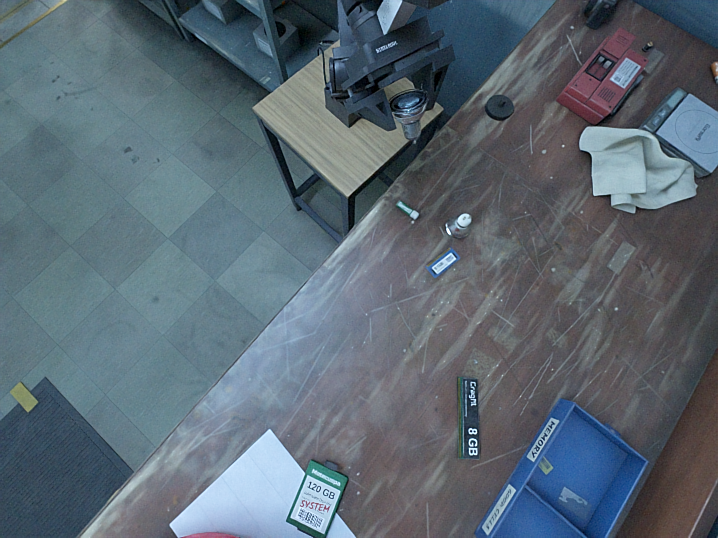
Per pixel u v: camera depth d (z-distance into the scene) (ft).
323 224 4.203
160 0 4.803
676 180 2.012
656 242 2.055
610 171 2.113
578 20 2.481
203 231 4.617
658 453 1.762
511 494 1.622
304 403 1.800
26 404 4.029
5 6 5.544
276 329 1.895
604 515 1.625
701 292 1.981
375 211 2.081
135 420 4.014
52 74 5.224
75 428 3.975
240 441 1.750
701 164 2.095
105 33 5.434
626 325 1.927
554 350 1.887
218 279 4.454
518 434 1.776
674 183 2.081
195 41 5.419
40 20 5.482
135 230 4.608
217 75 5.261
